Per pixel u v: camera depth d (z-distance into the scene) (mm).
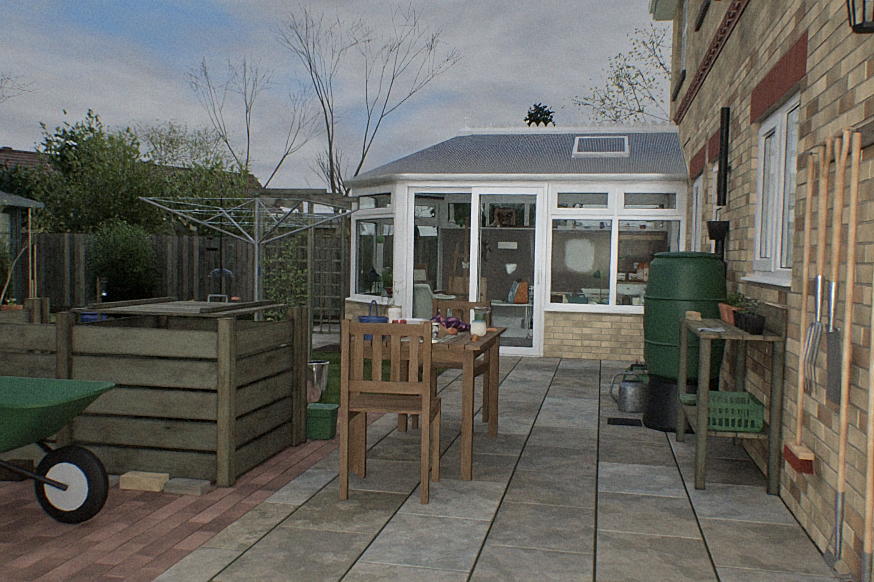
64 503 3499
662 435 5524
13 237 14349
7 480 4147
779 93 4467
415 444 5111
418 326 3854
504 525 3609
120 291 13092
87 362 4246
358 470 4321
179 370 4145
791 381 3972
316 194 8626
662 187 9378
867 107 2950
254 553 3218
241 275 13931
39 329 4291
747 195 5362
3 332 4334
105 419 4241
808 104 3829
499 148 10537
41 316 5403
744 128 5567
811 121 3751
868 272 2879
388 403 4069
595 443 5241
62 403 3402
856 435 2955
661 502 4002
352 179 10733
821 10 3642
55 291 14634
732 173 6033
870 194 2883
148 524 3537
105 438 4247
